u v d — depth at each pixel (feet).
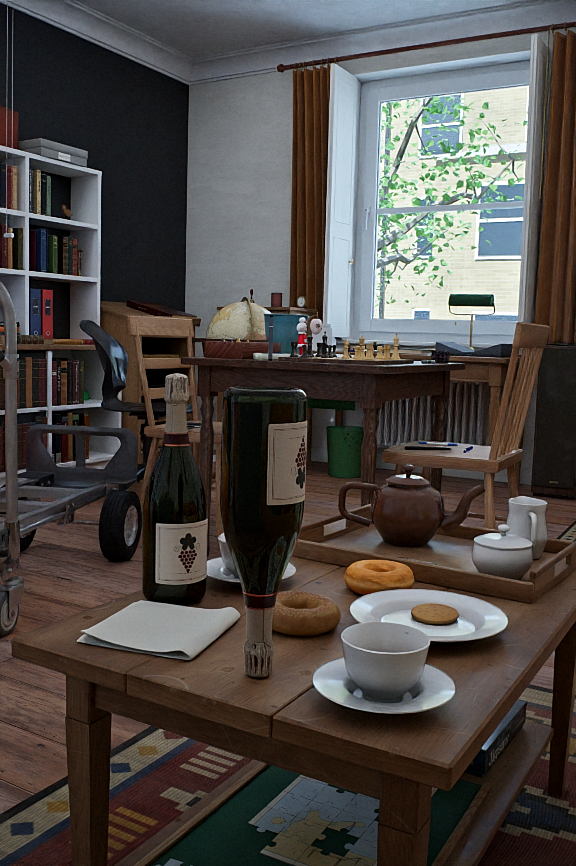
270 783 4.178
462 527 5.027
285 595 3.532
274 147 18.336
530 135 14.691
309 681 2.911
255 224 18.743
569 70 14.633
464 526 5.021
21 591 7.429
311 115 17.407
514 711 4.746
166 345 17.935
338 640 3.319
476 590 3.985
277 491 2.744
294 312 16.639
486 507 8.785
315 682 2.747
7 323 7.175
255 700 2.745
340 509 4.954
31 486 9.700
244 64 18.397
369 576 3.858
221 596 3.840
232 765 5.190
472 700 2.787
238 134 18.775
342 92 16.815
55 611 8.028
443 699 2.641
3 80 14.777
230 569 3.999
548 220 15.170
